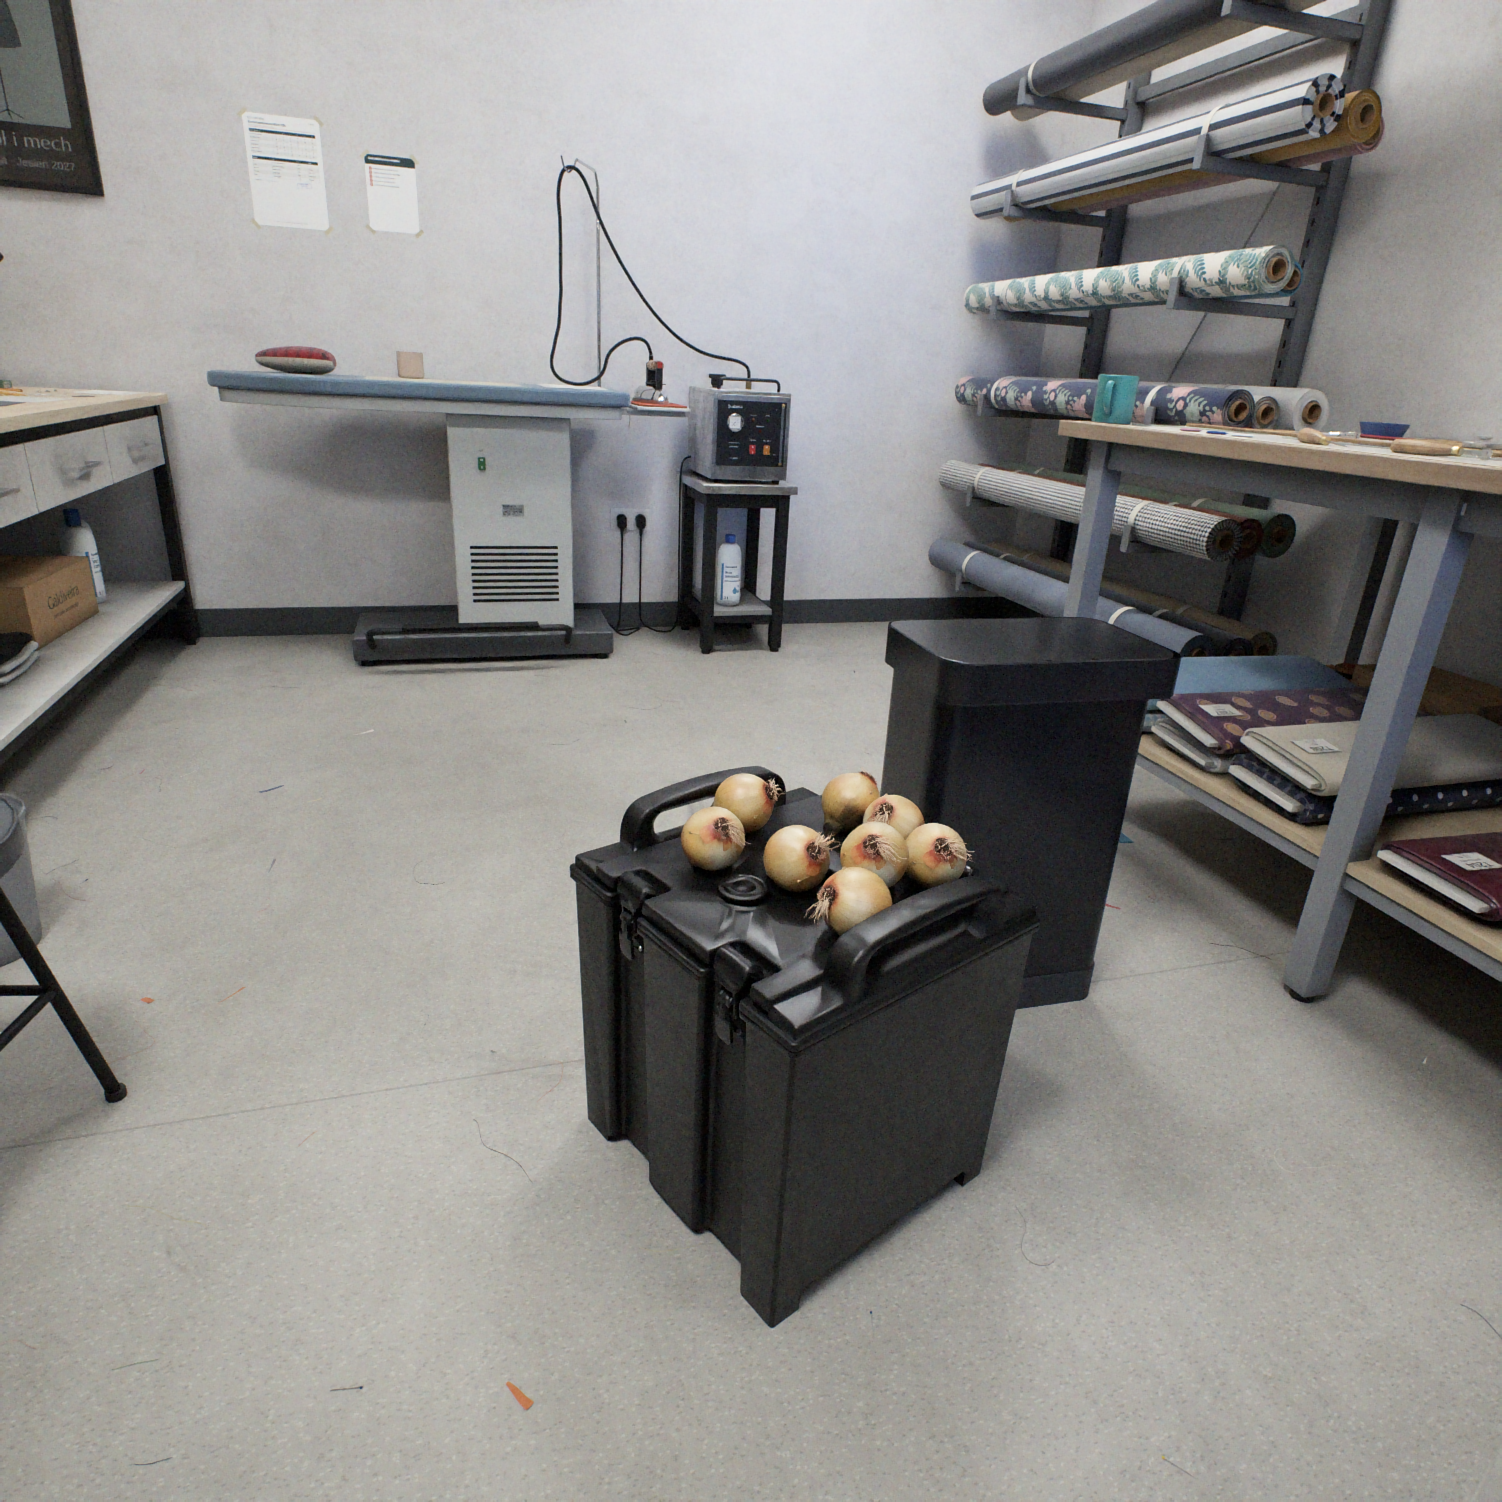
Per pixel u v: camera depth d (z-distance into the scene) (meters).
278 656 3.160
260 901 1.770
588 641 3.286
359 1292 1.049
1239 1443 0.948
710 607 3.391
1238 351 2.883
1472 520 1.322
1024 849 1.471
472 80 2.969
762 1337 1.025
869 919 0.950
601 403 2.972
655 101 3.132
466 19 2.909
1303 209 2.638
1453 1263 1.162
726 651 3.505
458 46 2.928
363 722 2.644
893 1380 0.989
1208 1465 0.927
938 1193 1.219
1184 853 2.162
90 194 2.799
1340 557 2.591
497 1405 0.944
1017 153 3.527
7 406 2.138
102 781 2.208
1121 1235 1.174
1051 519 3.842
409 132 2.970
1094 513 2.091
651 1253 1.114
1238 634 2.693
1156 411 2.592
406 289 3.120
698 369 3.477
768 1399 0.964
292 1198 1.159
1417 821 1.704
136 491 3.106
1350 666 2.365
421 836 2.041
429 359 3.213
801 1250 1.018
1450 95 2.239
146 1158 1.204
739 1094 1.016
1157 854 2.150
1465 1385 1.017
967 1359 1.014
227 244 2.940
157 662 3.034
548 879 1.902
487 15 2.921
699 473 3.527
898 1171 1.102
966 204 3.540
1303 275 2.569
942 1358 1.014
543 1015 1.507
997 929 1.060
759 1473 0.898
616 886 1.108
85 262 2.856
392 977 1.578
